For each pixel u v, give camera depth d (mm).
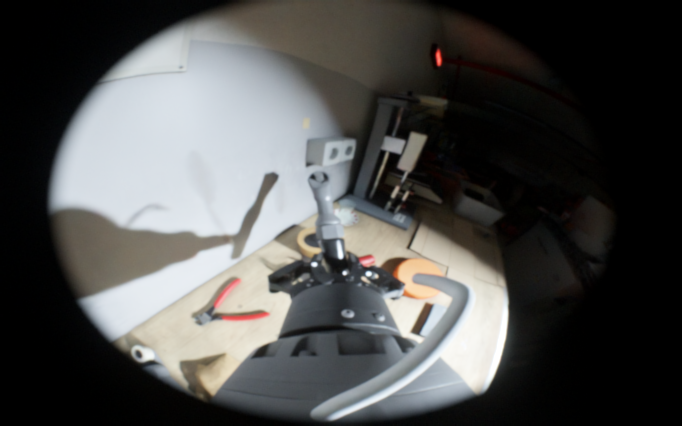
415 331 238
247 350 170
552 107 679
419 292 312
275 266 376
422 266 386
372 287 129
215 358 131
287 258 404
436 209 723
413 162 477
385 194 750
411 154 464
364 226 558
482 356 132
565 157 1559
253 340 195
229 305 255
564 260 471
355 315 64
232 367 119
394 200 664
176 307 205
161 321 157
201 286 277
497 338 167
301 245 394
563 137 1191
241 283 313
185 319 189
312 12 83
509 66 508
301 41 139
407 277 353
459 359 145
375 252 457
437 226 593
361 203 654
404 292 323
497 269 389
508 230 1630
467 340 190
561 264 482
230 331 200
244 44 95
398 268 380
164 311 183
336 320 60
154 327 135
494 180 2942
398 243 498
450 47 664
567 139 1123
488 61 623
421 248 476
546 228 841
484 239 547
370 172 589
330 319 61
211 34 54
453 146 4678
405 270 373
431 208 733
